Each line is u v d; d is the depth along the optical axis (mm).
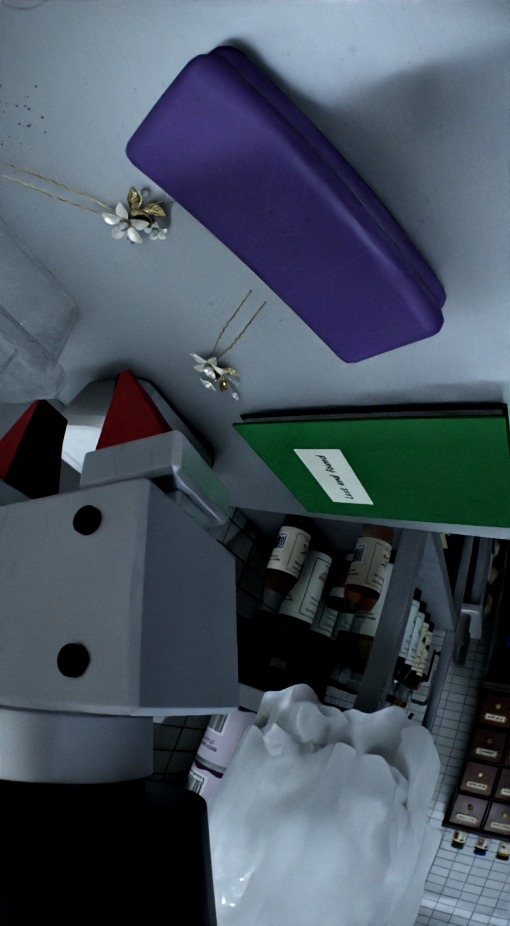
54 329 348
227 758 570
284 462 387
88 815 68
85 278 278
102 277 272
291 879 327
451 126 127
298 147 133
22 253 271
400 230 169
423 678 1579
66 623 74
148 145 143
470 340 217
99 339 340
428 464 309
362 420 293
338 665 1401
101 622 72
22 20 119
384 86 122
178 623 84
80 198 215
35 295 312
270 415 352
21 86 153
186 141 138
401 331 189
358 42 110
